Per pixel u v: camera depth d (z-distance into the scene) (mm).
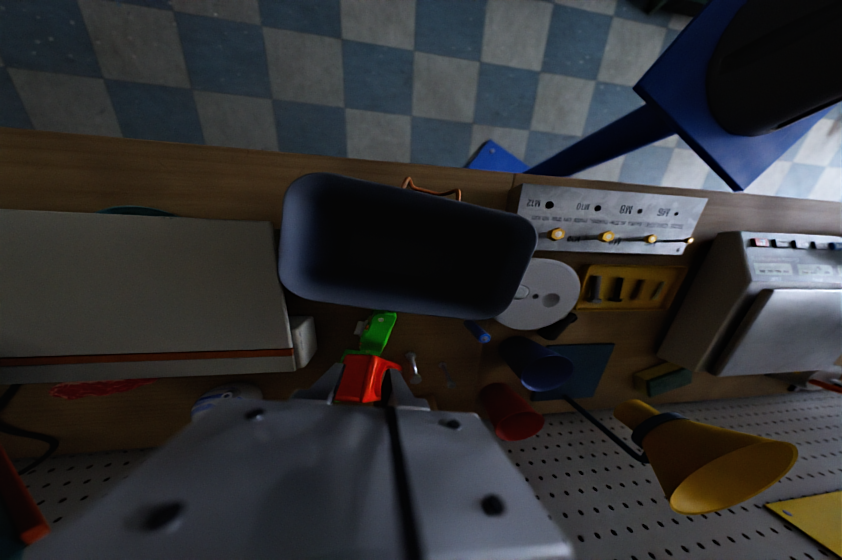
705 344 371
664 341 426
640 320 421
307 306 322
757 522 296
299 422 86
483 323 375
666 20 986
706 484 270
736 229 378
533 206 283
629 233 315
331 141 975
